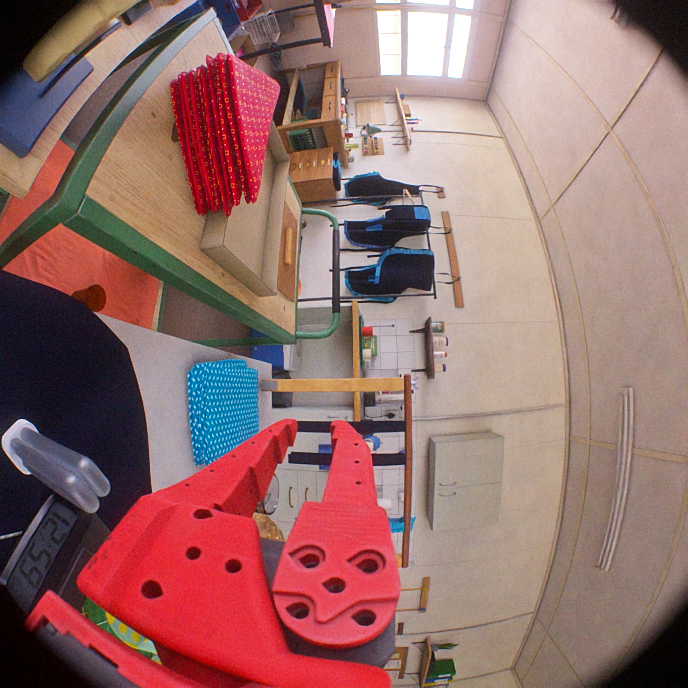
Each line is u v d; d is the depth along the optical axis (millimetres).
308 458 635
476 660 1697
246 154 321
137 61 639
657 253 1029
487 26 1713
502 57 2056
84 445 190
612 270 1542
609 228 1483
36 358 146
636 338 1330
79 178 159
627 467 1251
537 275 2497
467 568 2062
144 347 302
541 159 2199
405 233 2639
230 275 502
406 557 564
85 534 114
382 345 2561
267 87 358
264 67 2075
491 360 2422
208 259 424
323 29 944
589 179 1562
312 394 2565
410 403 637
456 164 2834
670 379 979
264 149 381
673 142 582
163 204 299
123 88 181
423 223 2374
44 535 95
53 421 157
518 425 2280
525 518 2086
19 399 122
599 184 1457
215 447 399
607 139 1169
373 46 2326
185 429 373
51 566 74
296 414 1988
